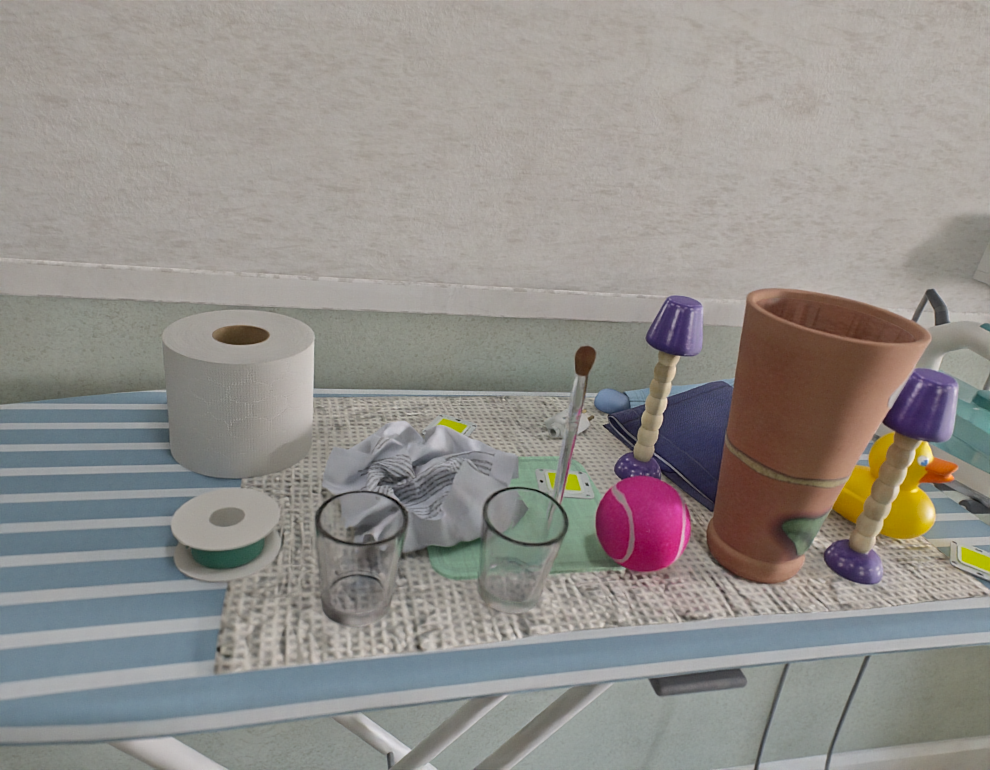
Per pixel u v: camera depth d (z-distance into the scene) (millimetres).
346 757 1039
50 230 648
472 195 726
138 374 723
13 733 364
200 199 666
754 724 1255
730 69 736
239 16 611
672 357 589
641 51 706
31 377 699
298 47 632
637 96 724
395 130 681
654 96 728
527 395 766
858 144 810
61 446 567
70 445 570
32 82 598
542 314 797
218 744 967
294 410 562
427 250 740
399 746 810
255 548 471
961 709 1392
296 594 453
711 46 721
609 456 669
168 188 655
